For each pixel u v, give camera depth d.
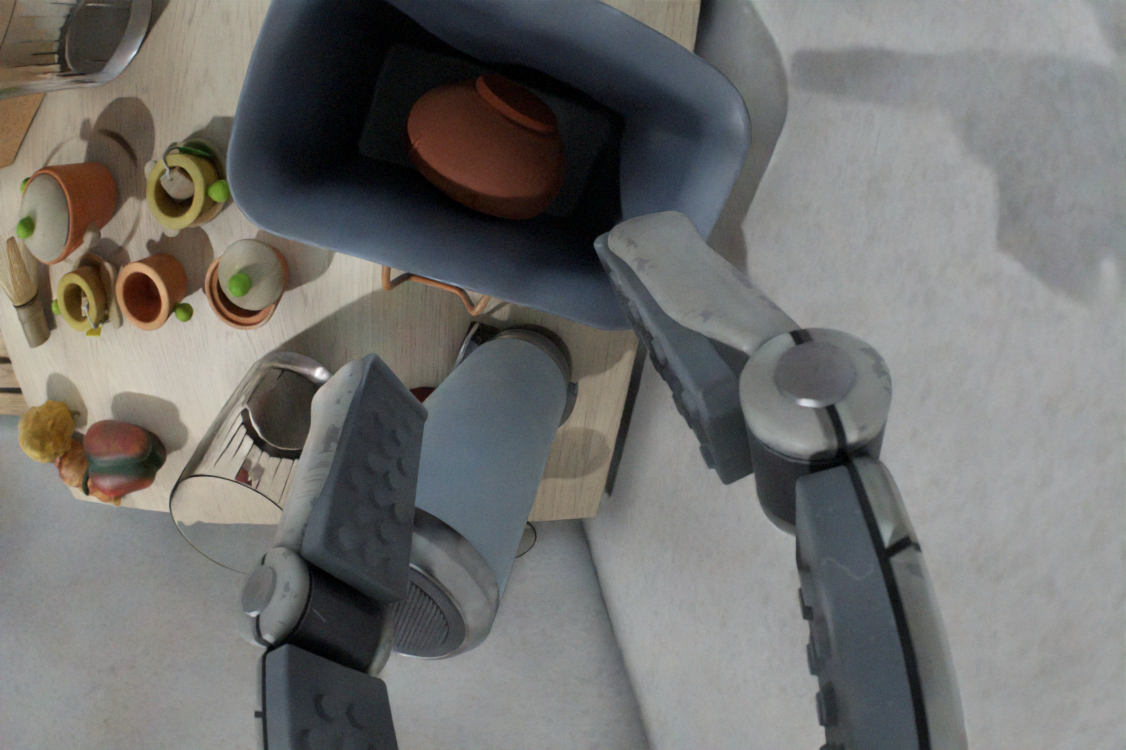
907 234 0.145
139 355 0.289
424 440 0.182
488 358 0.273
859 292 0.176
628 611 0.453
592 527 0.592
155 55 0.172
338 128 0.211
